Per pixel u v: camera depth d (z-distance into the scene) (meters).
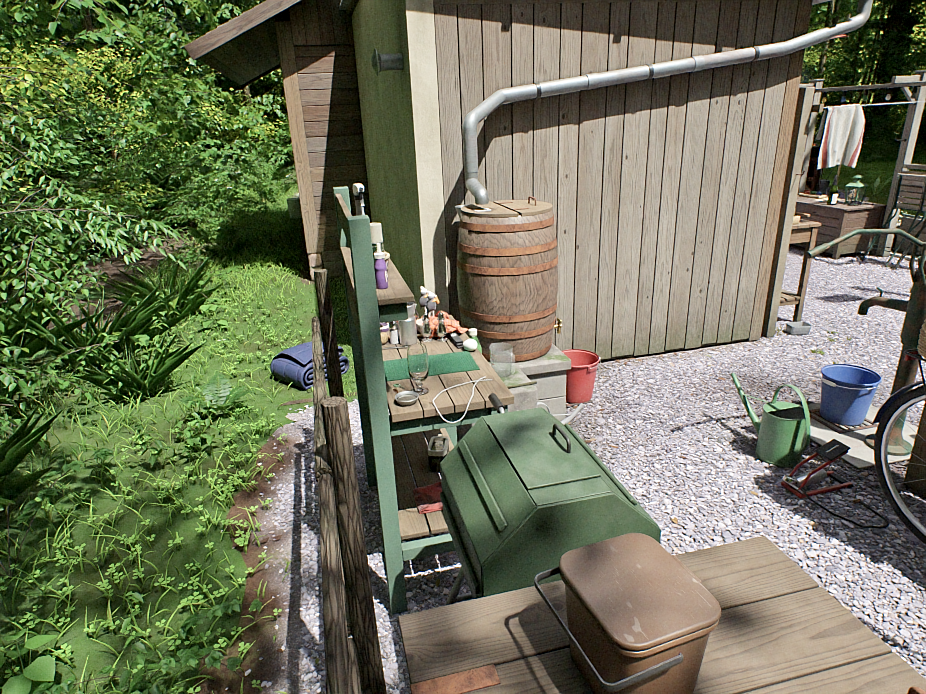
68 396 4.016
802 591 1.199
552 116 3.586
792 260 6.703
